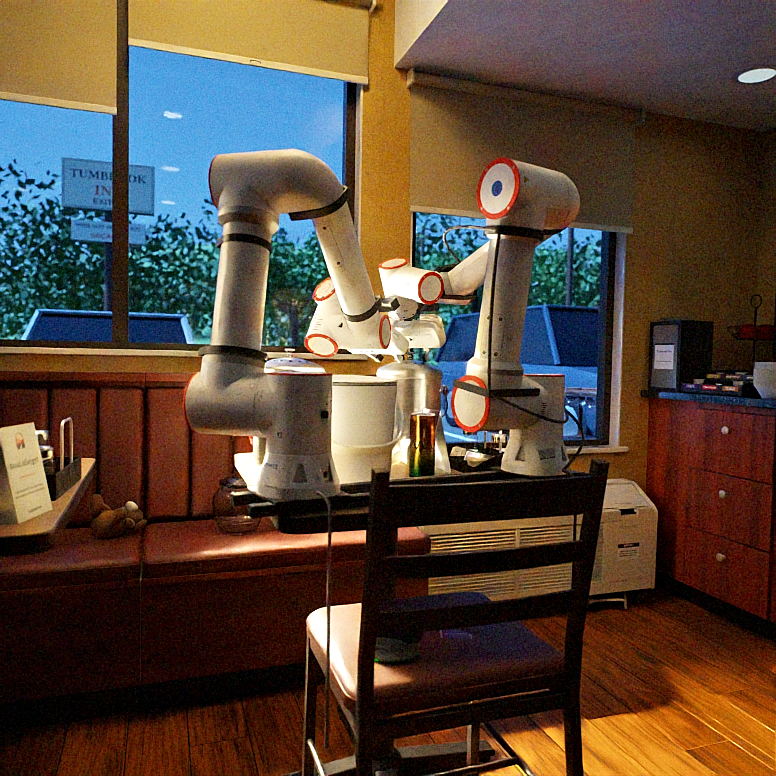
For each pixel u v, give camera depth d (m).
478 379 1.323
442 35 2.232
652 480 2.920
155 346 2.304
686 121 2.941
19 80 2.063
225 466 2.245
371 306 1.433
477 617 1.054
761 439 2.367
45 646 1.727
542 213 1.281
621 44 2.270
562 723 1.842
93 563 1.733
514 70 2.490
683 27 2.148
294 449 1.125
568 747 1.151
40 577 1.686
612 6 2.029
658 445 2.886
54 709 1.787
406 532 2.079
